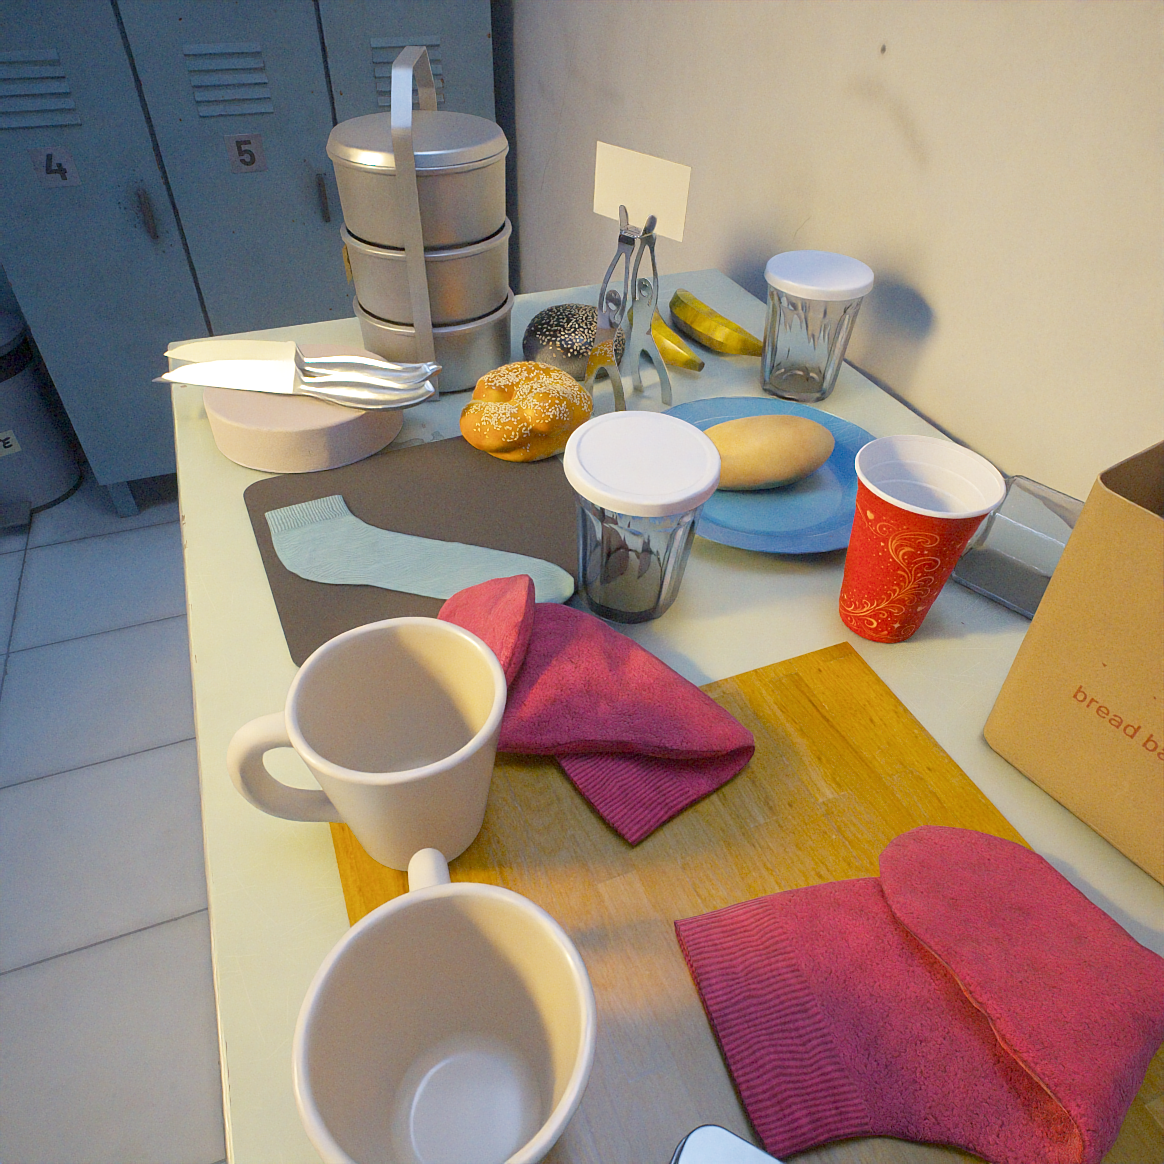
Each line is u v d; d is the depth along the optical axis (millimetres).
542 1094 304
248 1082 321
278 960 357
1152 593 338
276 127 1438
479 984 307
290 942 362
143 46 1305
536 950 280
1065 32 554
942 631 518
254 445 615
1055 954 343
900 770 437
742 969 346
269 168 1473
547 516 595
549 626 458
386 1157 278
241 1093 318
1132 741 372
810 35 785
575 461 454
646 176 593
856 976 347
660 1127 312
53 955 1099
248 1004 343
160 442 1711
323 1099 242
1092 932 355
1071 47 553
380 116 667
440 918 285
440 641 379
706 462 461
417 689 397
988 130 627
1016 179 614
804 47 797
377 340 707
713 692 475
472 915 285
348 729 385
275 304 1623
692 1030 338
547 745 422
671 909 376
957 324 698
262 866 389
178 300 1555
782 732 454
